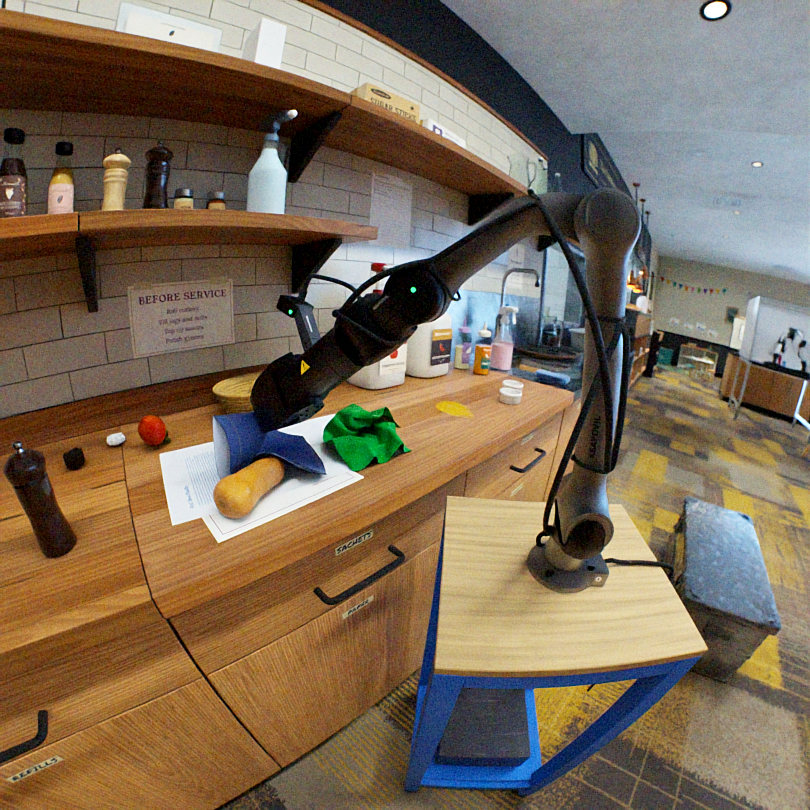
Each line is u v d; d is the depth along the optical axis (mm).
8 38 153
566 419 1186
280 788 535
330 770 611
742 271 5904
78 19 271
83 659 221
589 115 1638
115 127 435
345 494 497
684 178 2714
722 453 2637
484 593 399
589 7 741
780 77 654
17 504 322
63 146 330
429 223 1212
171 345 707
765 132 1042
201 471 512
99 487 418
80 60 244
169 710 310
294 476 531
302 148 715
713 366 7028
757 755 440
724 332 6643
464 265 345
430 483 577
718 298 6566
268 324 888
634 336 3710
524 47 1109
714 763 472
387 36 796
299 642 480
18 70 205
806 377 2770
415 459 613
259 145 694
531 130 1570
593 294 315
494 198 1250
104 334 578
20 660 153
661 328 7928
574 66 1170
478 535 512
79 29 201
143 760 275
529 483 1059
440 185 1193
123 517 369
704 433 3151
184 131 549
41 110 309
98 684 233
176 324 703
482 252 335
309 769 604
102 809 216
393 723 778
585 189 2355
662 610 334
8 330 407
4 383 420
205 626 344
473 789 517
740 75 764
